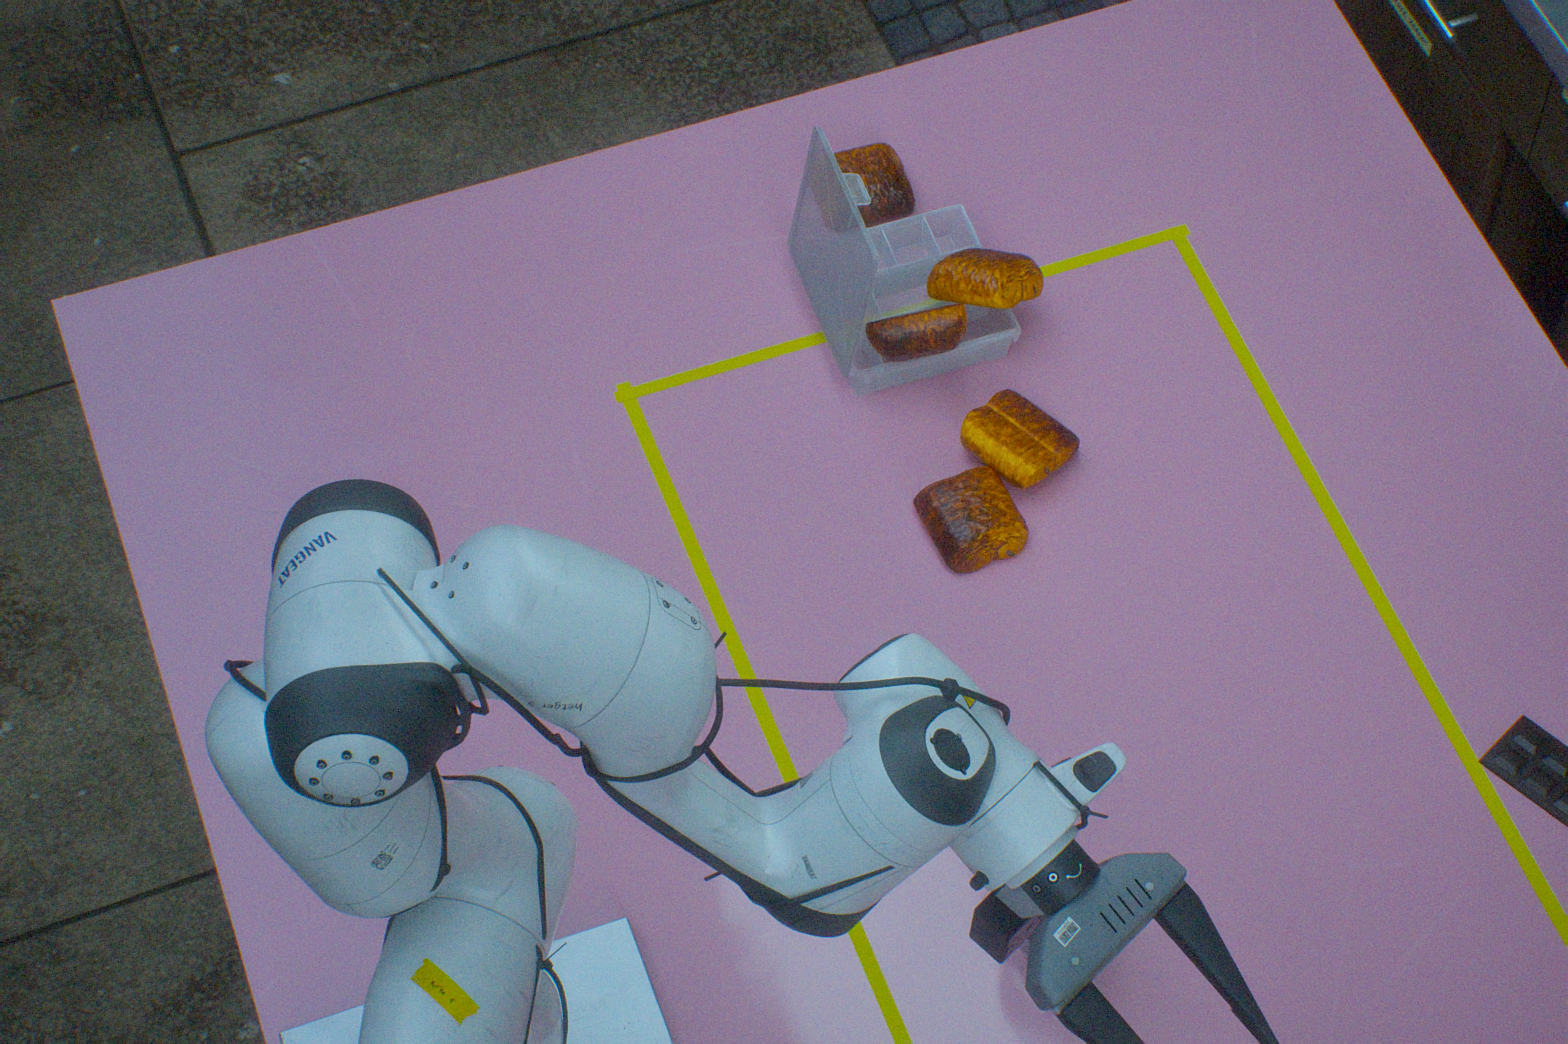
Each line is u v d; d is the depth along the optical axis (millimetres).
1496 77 3108
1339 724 2642
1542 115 3042
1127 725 2643
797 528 2762
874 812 2019
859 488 2786
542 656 1858
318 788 1840
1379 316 2893
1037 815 2096
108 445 2819
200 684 2673
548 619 1853
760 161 3008
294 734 1820
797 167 3003
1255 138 3019
